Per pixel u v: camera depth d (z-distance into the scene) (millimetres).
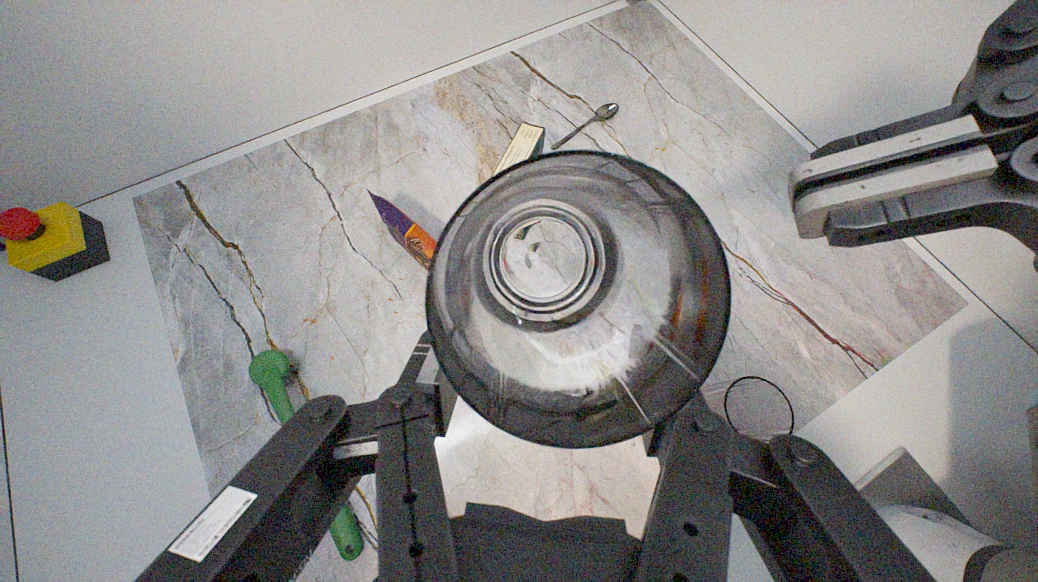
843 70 529
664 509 67
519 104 623
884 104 507
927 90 465
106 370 460
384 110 613
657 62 664
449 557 60
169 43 446
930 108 470
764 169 583
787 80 597
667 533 63
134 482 417
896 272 523
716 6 640
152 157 539
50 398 447
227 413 442
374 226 535
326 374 460
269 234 528
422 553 61
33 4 370
